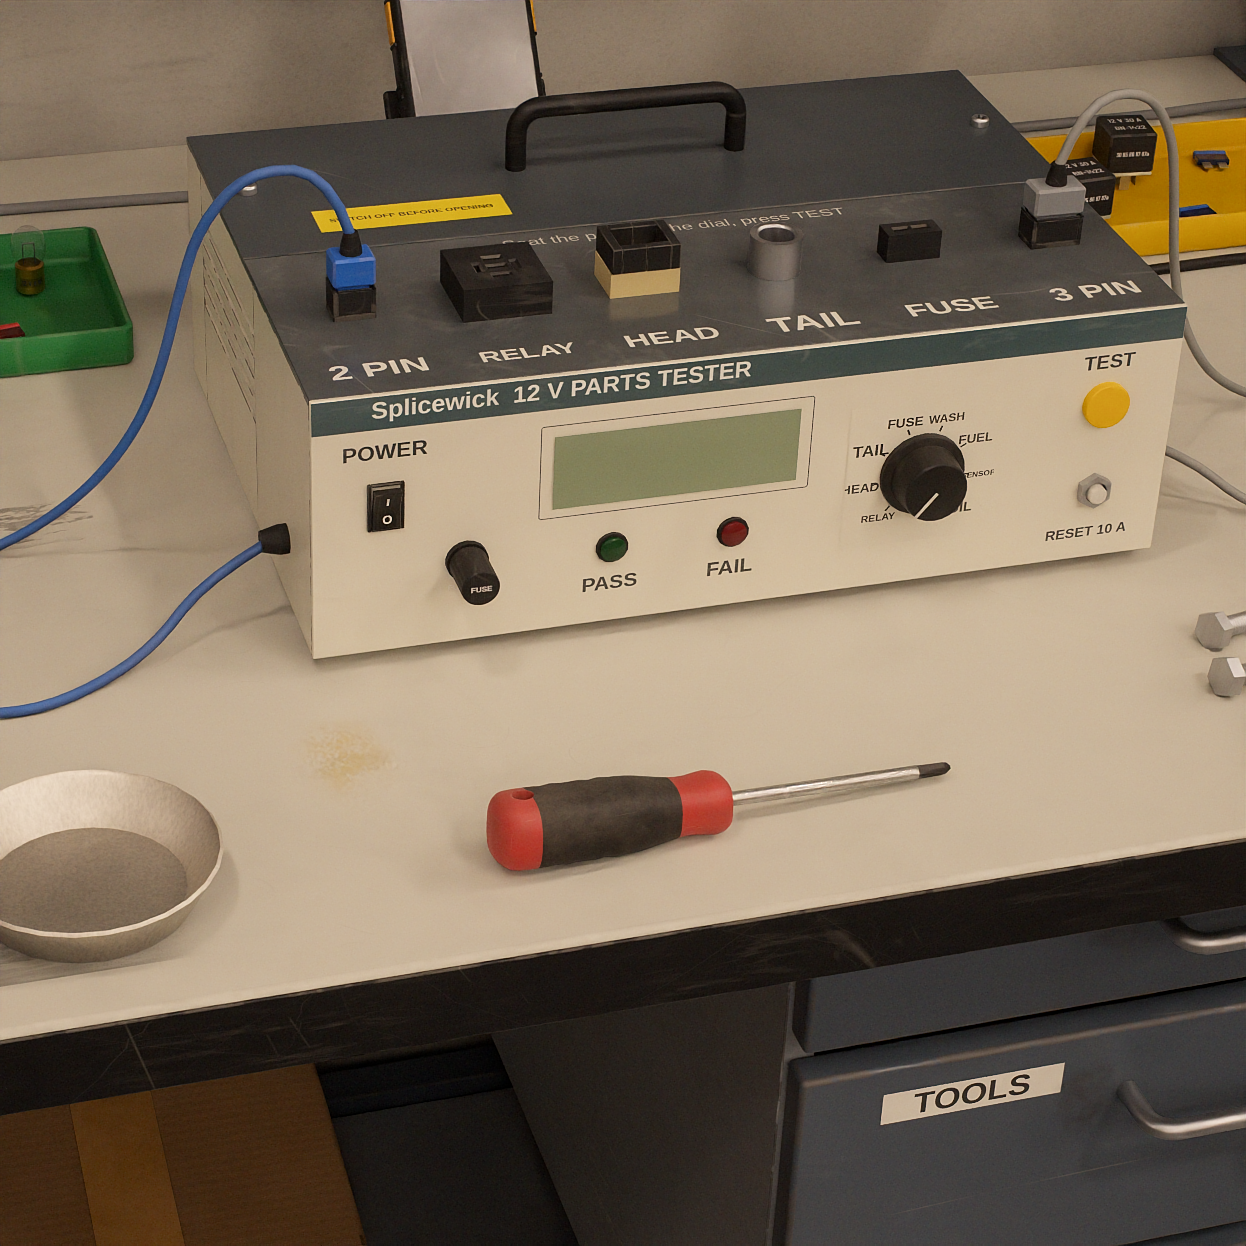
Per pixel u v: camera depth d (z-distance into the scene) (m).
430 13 1.706
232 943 1.231
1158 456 1.465
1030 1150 1.504
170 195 1.771
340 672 1.391
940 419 1.416
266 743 1.344
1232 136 1.886
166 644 1.404
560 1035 1.849
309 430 1.324
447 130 1.548
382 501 1.345
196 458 1.541
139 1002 1.199
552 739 1.355
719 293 1.415
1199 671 1.421
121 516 1.493
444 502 1.361
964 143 1.561
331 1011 1.220
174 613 1.392
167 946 1.228
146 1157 1.853
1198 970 1.472
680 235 1.462
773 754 1.353
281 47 1.851
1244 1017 1.499
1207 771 1.356
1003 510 1.455
